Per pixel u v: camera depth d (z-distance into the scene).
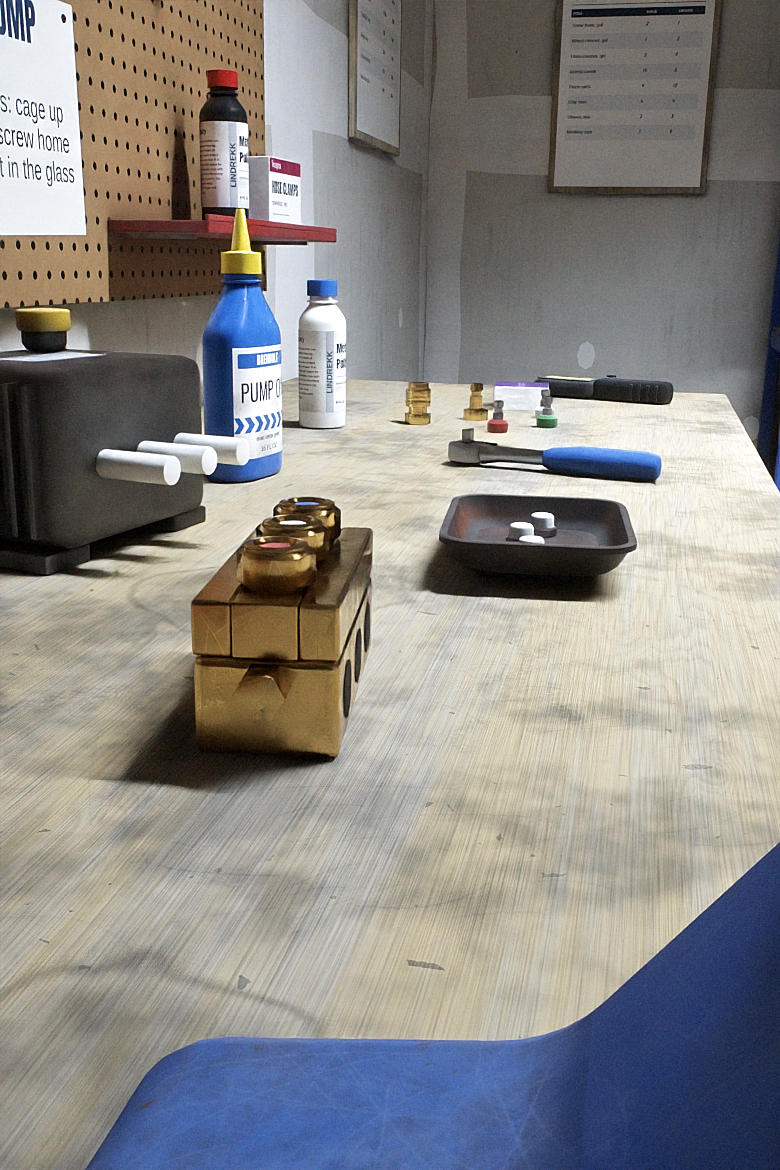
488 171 2.794
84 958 0.311
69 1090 0.262
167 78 1.259
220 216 1.152
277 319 1.764
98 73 1.106
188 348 1.433
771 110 2.626
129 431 0.719
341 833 0.382
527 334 2.874
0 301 0.969
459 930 0.328
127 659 0.543
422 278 2.844
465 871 0.359
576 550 0.650
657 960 0.142
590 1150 0.122
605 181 2.729
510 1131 0.136
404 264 2.630
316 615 0.421
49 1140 0.247
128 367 0.717
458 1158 0.133
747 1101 0.104
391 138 2.352
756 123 2.640
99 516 0.703
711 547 0.780
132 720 0.472
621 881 0.355
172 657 0.547
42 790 0.409
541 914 0.336
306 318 1.267
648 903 0.343
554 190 2.759
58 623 0.595
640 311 2.802
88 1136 0.248
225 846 0.372
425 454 1.138
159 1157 0.141
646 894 0.348
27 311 0.775
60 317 0.783
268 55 1.638
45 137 1.019
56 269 1.056
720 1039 0.116
